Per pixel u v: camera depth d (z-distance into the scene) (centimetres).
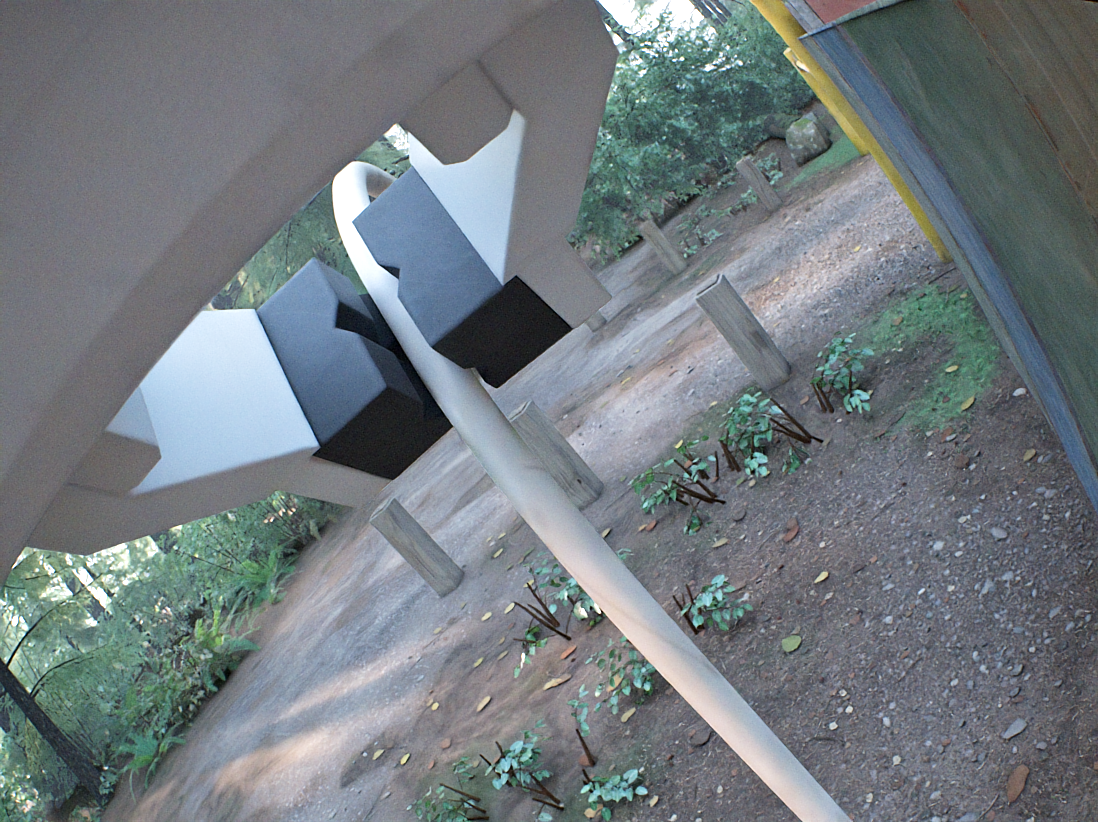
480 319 6.9
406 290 6.9
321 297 7.2
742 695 205.6
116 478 5.2
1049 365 101.2
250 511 1083.8
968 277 195.5
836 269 430.5
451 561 452.6
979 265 129.1
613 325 746.9
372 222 7.2
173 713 705.5
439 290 6.8
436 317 6.8
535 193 5.7
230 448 6.3
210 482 6.1
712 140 1138.6
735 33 1135.4
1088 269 39.0
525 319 7.3
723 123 1176.1
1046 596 153.2
